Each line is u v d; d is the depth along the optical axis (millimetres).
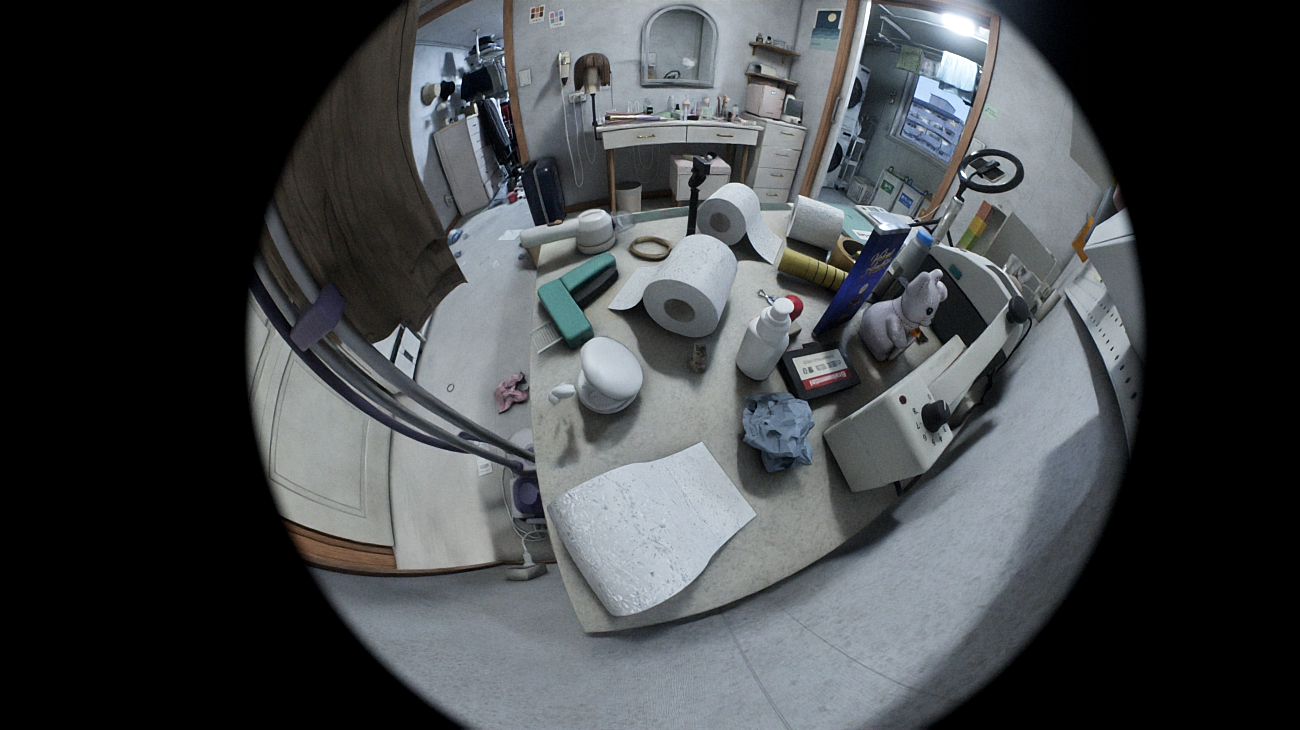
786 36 968
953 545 82
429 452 727
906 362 311
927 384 223
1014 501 59
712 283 255
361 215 82
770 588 183
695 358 263
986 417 232
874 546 164
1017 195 376
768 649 84
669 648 109
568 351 283
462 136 1294
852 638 62
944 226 482
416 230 142
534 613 176
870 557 149
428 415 824
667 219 458
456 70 908
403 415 240
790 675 51
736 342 308
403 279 168
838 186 2715
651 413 251
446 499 637
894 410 154
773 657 73
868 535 196
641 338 301
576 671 68
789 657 68
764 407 231
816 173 1650
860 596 101
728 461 229
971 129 431
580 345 289
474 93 1187
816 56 969
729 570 170
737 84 1341
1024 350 276
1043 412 91
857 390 281
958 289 288
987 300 234
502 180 2285
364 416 520
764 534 190
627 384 221
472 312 1207
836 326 327
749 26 894
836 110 1181
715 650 98
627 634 139
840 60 837
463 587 216
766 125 1365
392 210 107
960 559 64
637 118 1149
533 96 979
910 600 65
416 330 214
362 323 151
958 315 297
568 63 840
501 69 1262
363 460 424
